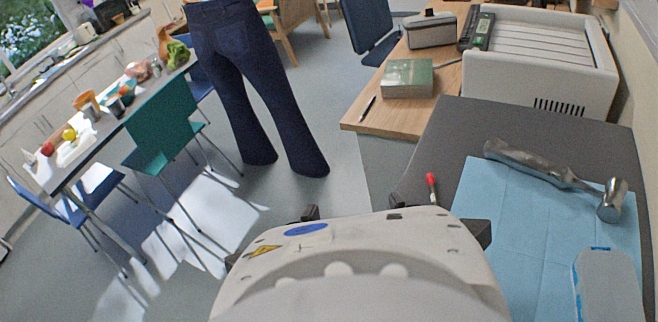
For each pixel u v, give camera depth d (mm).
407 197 501
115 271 1726
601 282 292
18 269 1962
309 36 3404
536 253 383
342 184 1789
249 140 1915
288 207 1765
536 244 391
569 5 1232
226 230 1754
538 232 402
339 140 2050
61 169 1262
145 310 1496
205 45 1375
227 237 1717
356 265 70
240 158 2166
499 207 446
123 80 1863
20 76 2318
